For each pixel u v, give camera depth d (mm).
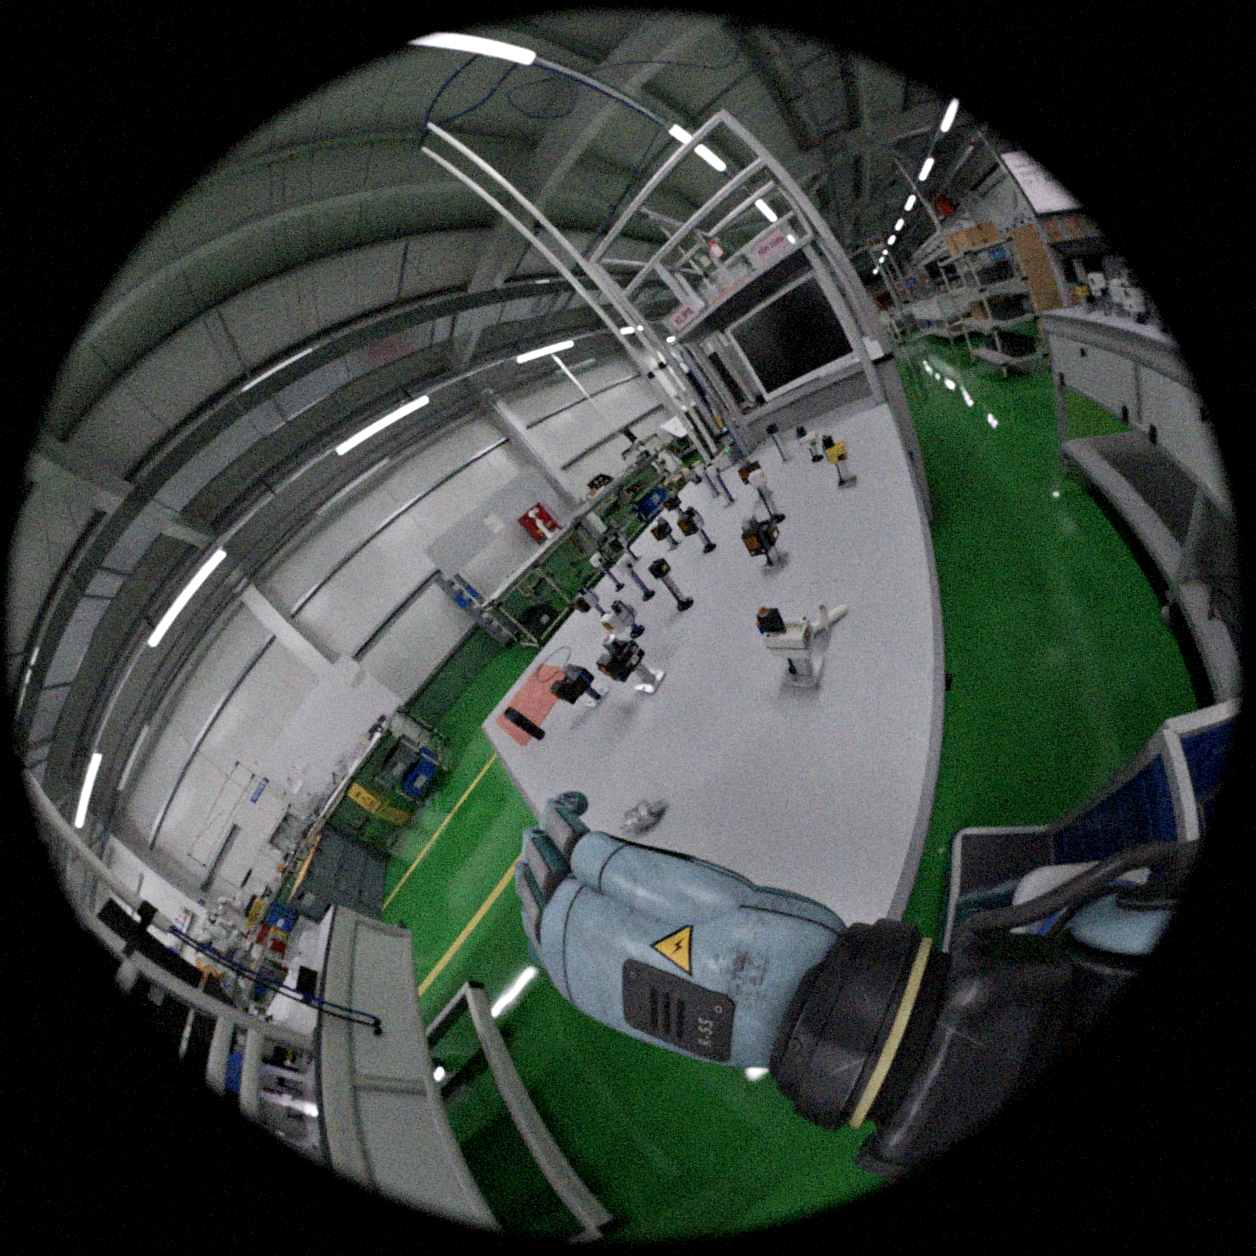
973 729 603
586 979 72
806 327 687
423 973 1025
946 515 1154
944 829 505
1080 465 459
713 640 481
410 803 3088
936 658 218
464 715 4164
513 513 4288
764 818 238
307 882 1338
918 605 266
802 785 237
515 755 614
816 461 705
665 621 626
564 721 592
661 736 402
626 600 850
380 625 4353
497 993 806
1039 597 595
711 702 390
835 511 497
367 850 2259
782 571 486
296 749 2566
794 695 313
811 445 677
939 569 1029
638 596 815
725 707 368
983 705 615
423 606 4946
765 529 459
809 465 721
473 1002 640
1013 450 949
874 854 156
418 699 4741
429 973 1013
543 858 124
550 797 445
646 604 745
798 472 734
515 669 4080
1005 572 757
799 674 319
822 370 774
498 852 1576
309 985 272
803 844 198
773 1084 247
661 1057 424
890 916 118
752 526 477
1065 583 516
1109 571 355
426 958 1116
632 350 1262
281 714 3301
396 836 2649
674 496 1053
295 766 2526
